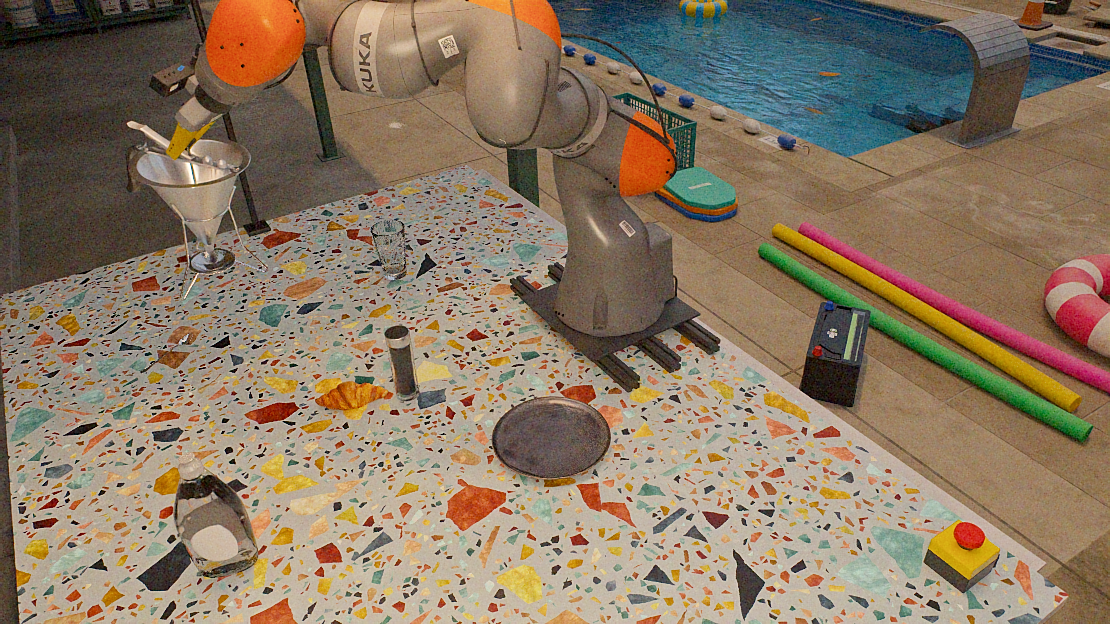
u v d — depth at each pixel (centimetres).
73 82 605.9
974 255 345.4
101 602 117.3
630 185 144.9
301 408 152.7
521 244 203.7
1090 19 632.3
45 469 141.1
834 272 337.7
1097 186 396.9
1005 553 118.9
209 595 117.7
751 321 309.7
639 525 125.9
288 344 170.5
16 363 168.2
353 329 174.4
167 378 162.0
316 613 114.5
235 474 138.5
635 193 149.1
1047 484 234.5
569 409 148.2
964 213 377.8
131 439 147.0
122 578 120.8
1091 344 281.0
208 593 118.0
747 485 132.1
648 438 142.4
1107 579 206.5
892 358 287.3
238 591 118.1
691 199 380.5
